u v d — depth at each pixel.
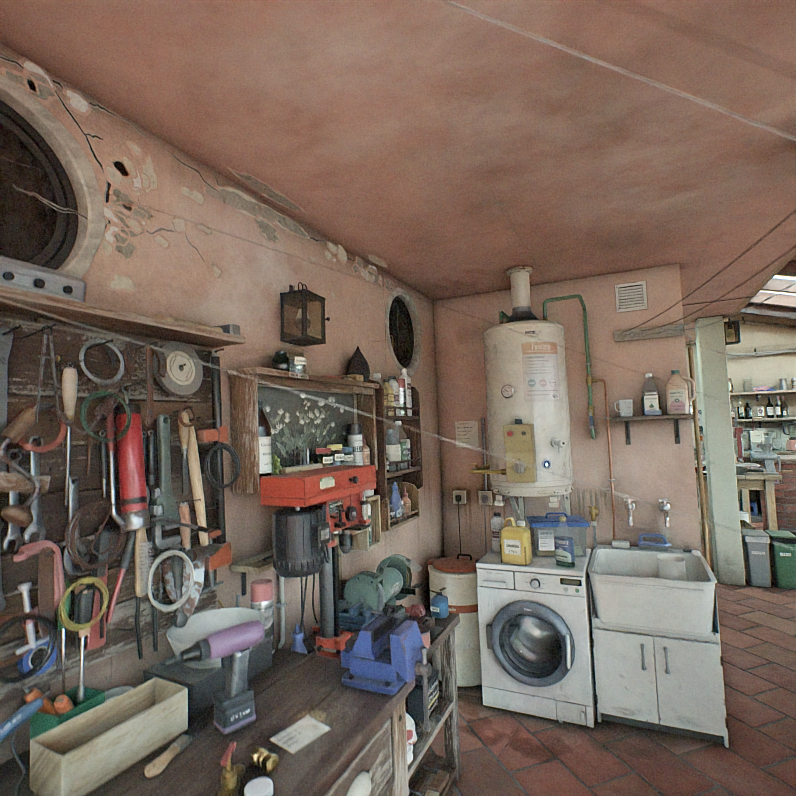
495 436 2.582
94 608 1.072
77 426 1.110
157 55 1.099
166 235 1.401
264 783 0.861
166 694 1.089
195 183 1.510
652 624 2.182
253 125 1.361
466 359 3.214
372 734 1.050
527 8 1.012
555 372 2.504
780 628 3.194
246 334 1.671
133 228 1.305
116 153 1.276
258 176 1.632
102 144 1.243
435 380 3.271
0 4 0.956
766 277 3.063
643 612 2.199
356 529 1.631
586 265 2.695
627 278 2.828
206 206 1.544
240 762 0.941
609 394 2.840
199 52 1.095
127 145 1.306
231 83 1.195
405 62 1.148
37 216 1.138
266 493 1.417
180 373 1.327
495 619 2.380
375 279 2.568
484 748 2.120
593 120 1.398
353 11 1.003
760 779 1.878
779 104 1.357
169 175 1.424
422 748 1.672
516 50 1.125
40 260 1.131
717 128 1.459
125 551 1.157
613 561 2.683
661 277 2.754
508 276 2.841
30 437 0.994
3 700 0.950
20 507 0.929
